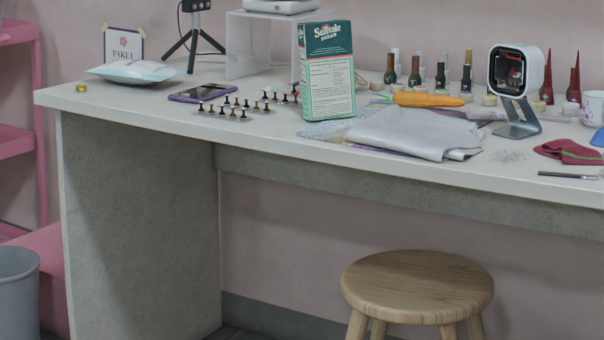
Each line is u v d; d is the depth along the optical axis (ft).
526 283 6.397
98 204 6.117
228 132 4.974
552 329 6.341
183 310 7.086
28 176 8.610
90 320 6.076
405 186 6.603
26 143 8.082
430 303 5.090
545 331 6.366
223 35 7.350
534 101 5.641
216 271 7.488
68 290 5.909
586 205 4.117
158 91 5.823
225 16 7.322
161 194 6.759
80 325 5.982
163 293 6.837
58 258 8.075
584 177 4.260
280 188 7.254
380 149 4.664
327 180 6.894
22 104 8.533
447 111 5.532
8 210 8.817
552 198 4.188
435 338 6.769
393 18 6.660
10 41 7.759
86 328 6.039
